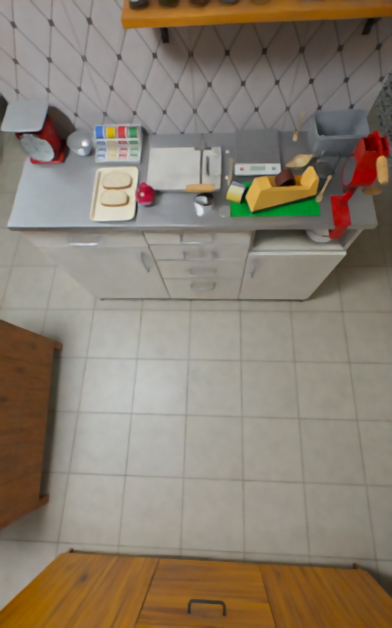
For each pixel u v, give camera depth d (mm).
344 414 1598
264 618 978
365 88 965
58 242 1173
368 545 1405
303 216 991
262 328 1776
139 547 1448
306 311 1797
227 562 1323
